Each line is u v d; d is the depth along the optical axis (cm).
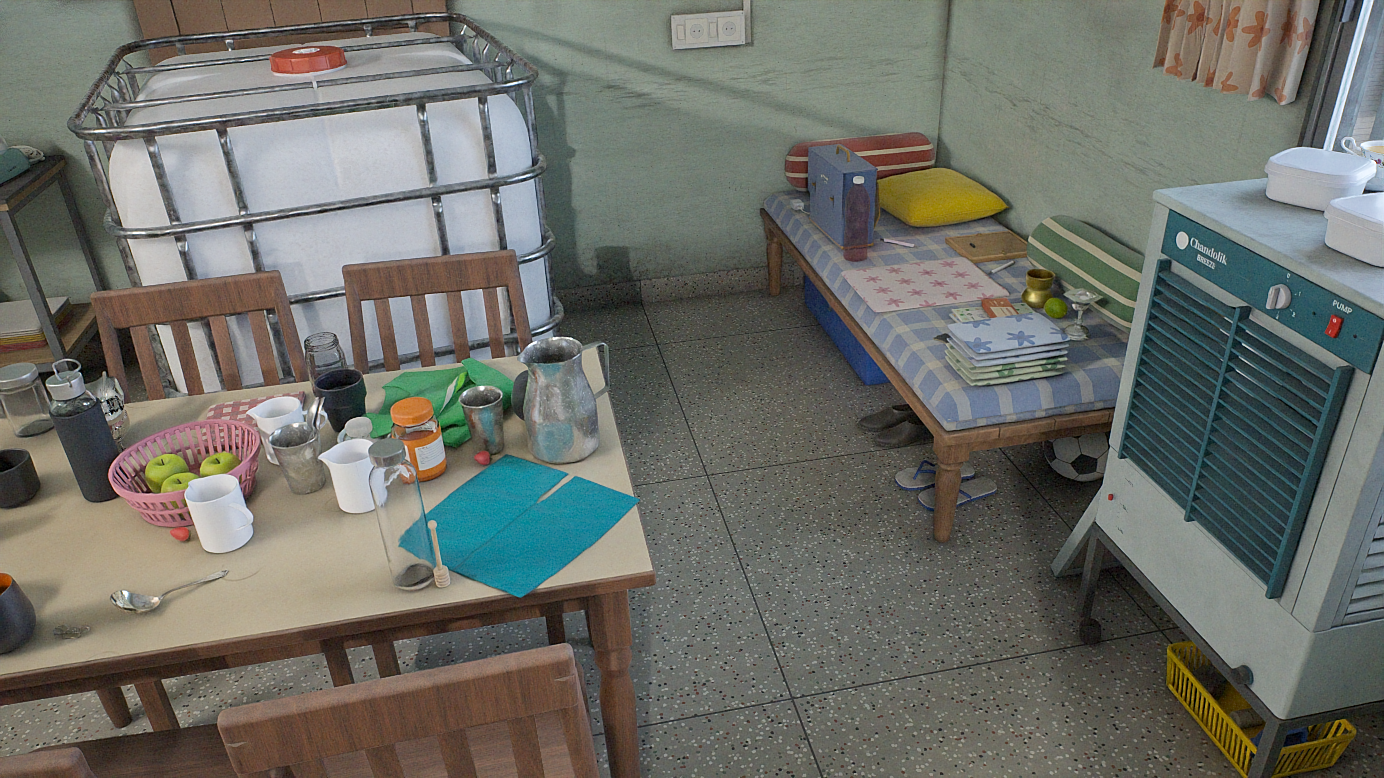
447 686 108.7
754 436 314.4
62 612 139.6
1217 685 209.8
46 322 316.0
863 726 211.3
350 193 233.1
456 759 117.2
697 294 410.6
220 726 104.2
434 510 157.5
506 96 248.7
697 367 356.5
